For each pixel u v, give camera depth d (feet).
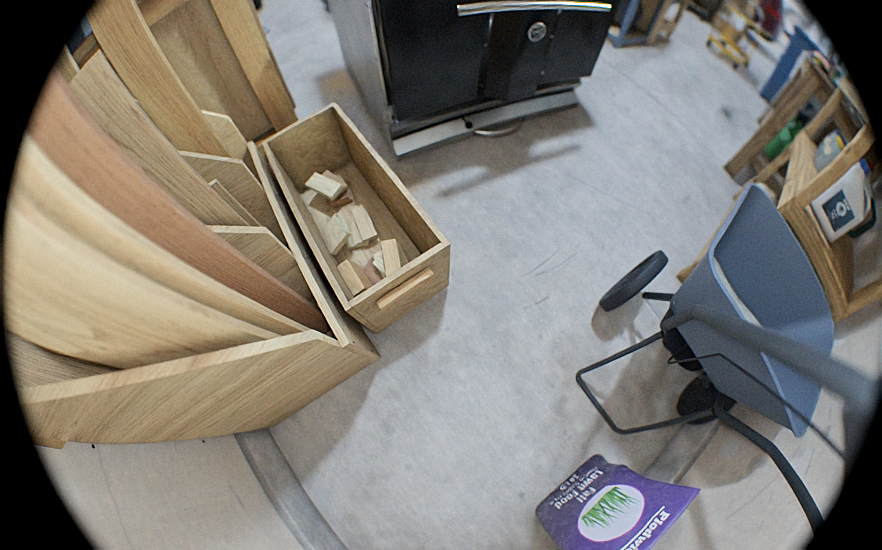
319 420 2.509
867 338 0.695
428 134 3.433
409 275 2.074
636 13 4.355
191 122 1.472
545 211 3.324
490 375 2.694
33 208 0.197
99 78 0.423
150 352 0.782
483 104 3.324
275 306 1.744
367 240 2.905
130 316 0.613
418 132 3.396
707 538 1.069
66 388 0.400
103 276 0.460
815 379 0.292
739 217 1.648
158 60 0.962
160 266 0.705
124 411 0.693
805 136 1.817
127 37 0.664
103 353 0.583
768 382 1.043
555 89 3.544
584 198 3.408
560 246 3.169
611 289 2.914
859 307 0.877
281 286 1.641
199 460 1.439
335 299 2.323
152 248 0.666
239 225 1.569
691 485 1.700
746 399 1.331
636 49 5.109
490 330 2.843
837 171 0.840
